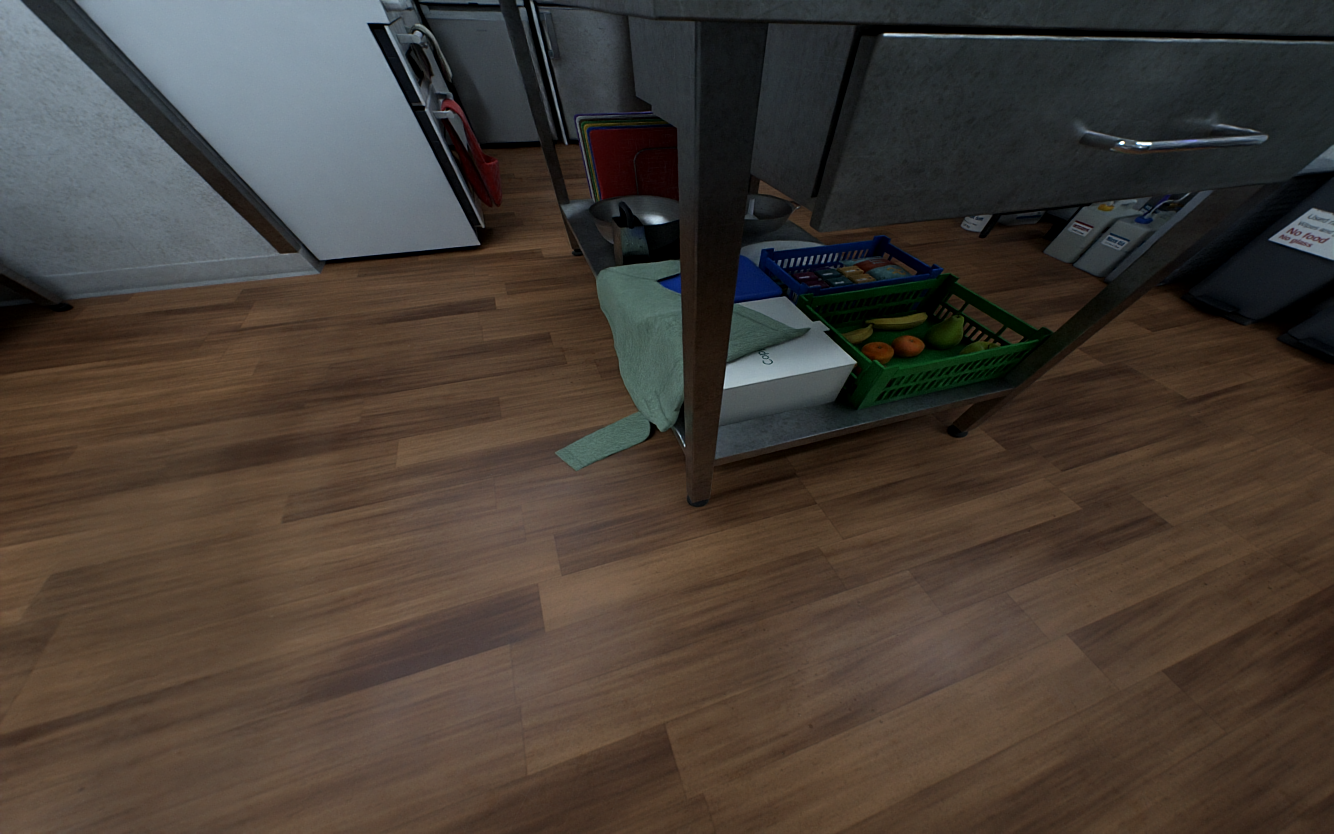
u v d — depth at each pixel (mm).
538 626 698
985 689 652
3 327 1238
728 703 630
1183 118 315
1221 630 725
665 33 422
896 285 885
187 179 1196
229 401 1048
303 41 1073
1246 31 266
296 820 529
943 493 912
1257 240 1340
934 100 244
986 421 1074
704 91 227
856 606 736
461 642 678
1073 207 1932
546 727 603
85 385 1074
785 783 567
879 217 308
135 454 925
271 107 1158
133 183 1169
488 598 728
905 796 561
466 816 536
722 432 726
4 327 1238
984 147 283
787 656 677
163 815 529
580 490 891
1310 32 282
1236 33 266
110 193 1173
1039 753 598
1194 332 1404
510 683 640
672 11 175
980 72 238
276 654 659
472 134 1549
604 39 2421
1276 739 617
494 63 2377
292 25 1046
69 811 529
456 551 787
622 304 835
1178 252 556
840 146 256
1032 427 1063
